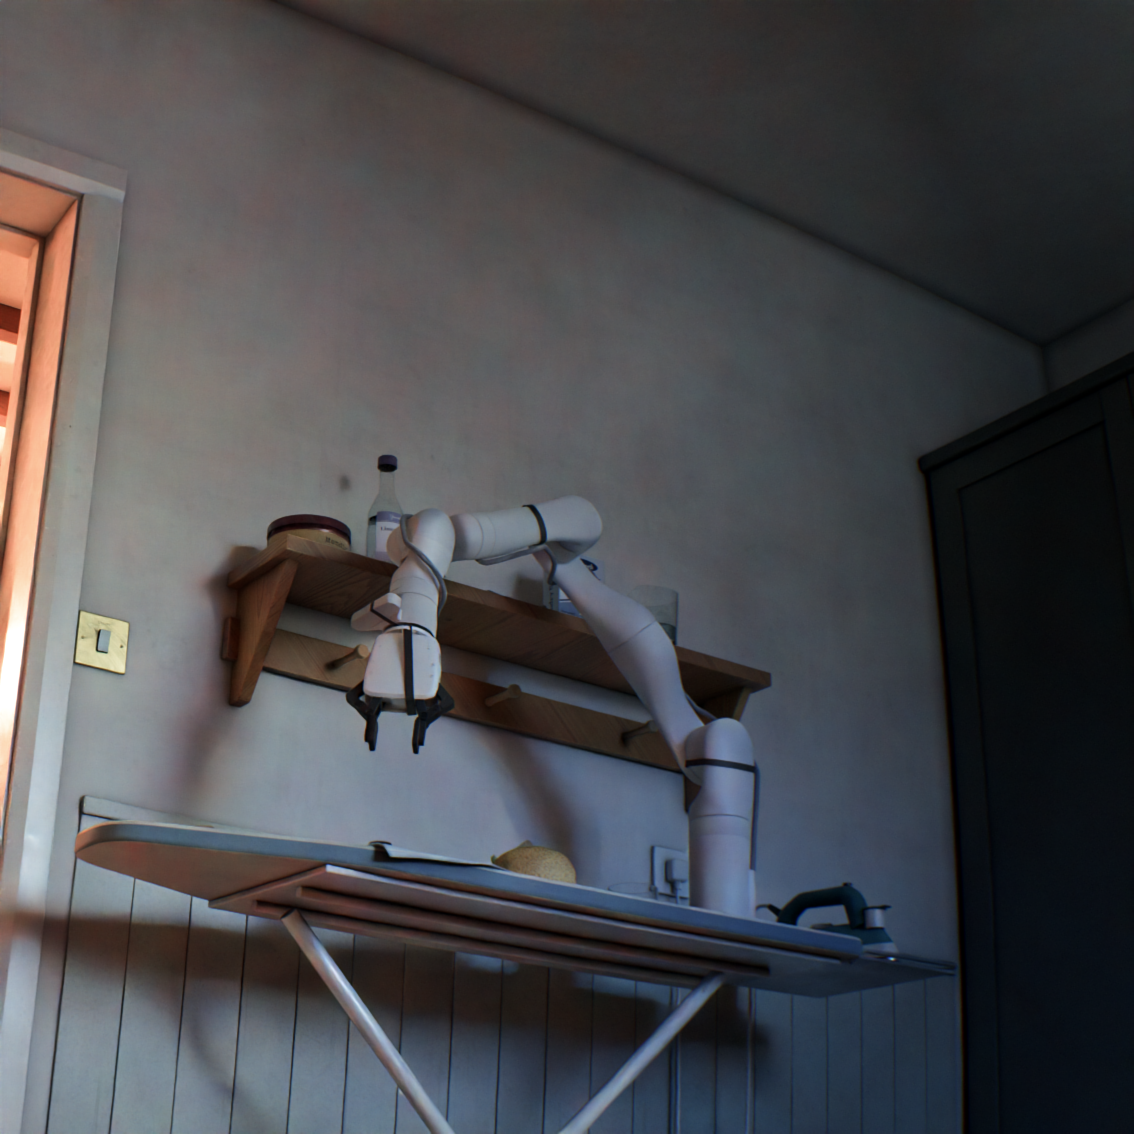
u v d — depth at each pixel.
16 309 4.511
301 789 2.676
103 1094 2.375
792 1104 2.863
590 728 2.926
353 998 2.275
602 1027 2.751
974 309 3.862
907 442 3.595
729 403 3.381
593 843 2.873
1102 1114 2.733
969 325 3.854
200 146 3.030
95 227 2.849
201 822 2.573
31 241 2.995
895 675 3.333
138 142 2.976
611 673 2.923
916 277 3.779
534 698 2.897
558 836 2.848
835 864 3.095
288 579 2.619
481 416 3.086
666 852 2.921
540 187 3.359
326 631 2.793
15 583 2.670
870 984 2.633
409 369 3.053
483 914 2.265
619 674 2.924
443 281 3.160
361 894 2.215
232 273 2.961
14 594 2.661
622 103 3.373
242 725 2.671
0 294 4.458
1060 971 2.919
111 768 2.557
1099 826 2.925
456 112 3.333
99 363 2.761
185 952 2.499
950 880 3.216
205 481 2.794
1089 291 3.715
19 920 2.396
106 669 2.601
